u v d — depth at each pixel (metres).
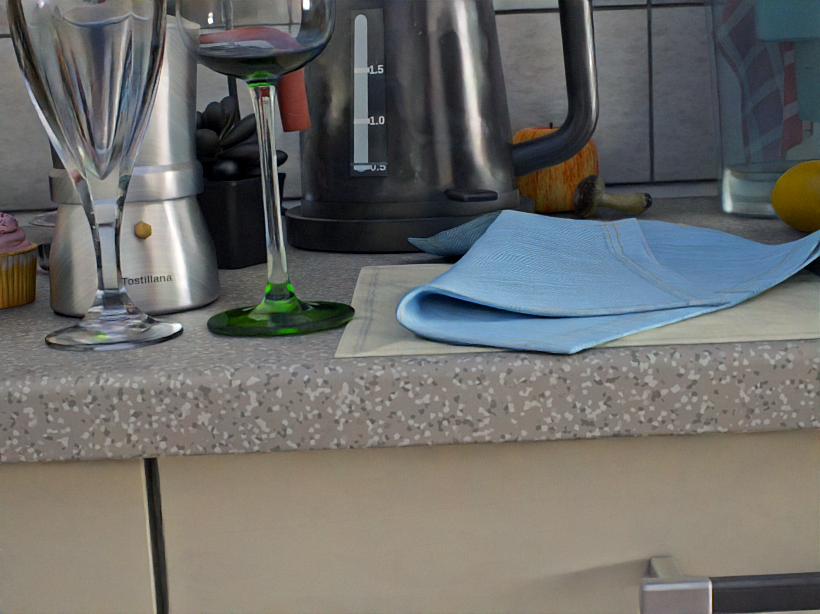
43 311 0.754
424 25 0.910
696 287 0.696
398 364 0.591
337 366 0.591
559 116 1.173
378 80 0.912
